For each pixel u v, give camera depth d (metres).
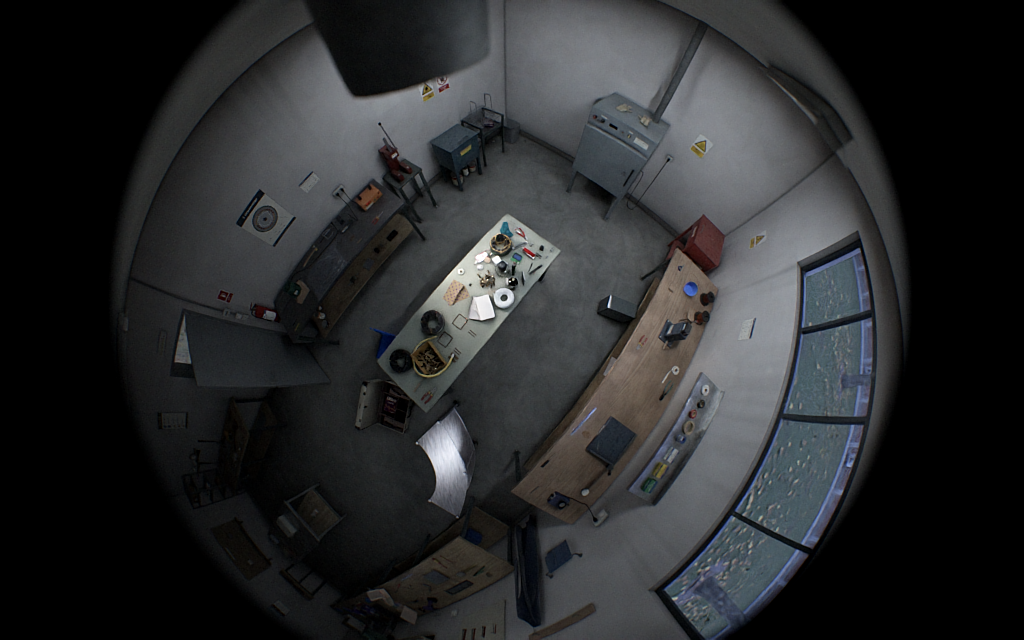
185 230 0.546
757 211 1.670
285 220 1.624
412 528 2.047
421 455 2.376
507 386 2.619
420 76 0.261
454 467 1.642
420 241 3.083
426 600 1.027
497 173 3.387
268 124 0.860
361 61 0.198
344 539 1.826
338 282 2.705
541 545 1.427
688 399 1.225
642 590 0.433
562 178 3.372
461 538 1.395
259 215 1.300
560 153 3.476
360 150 1.925
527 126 3.380
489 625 0.596
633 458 1.597
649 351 1.857
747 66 0.592
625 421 1.705
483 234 3.103
